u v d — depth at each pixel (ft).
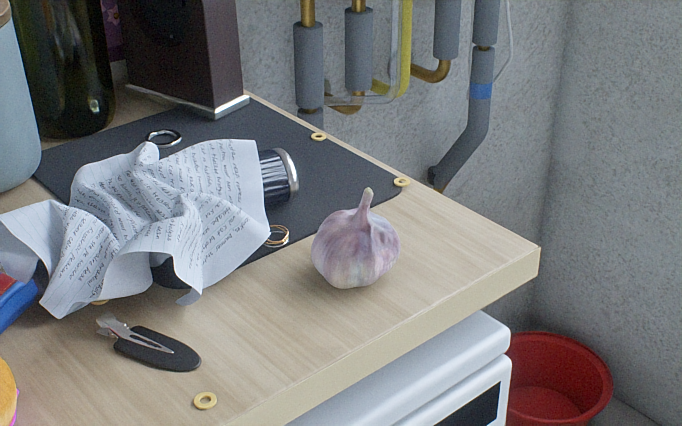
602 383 5.521
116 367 1.677
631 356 5.656
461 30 4.599
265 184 2.060
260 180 2.054
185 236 1.736
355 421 1.790
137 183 1.963
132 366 1.680
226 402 1.597
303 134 2.478
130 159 2.126
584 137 5.359
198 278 1.785
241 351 1.715
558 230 5.773
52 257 1.834
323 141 2.442
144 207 1.967
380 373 1.906
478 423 2.064
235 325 1.782
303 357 1.699
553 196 5.707
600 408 5.280
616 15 4.909
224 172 2.041
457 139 4.593
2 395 1.463
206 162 2.046
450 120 4.825
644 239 5.272
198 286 1.776
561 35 5.189
